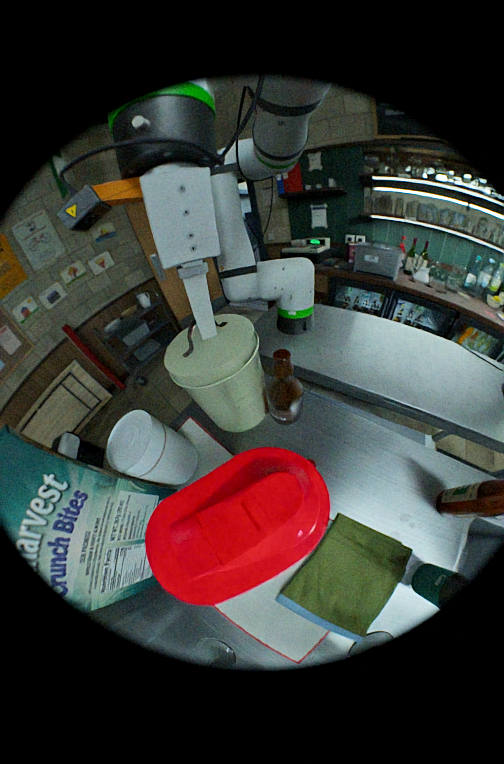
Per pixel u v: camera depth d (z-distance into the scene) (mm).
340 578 117
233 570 77
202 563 78
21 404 807
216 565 76
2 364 561
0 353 525
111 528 109
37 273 671
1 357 542
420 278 752
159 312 2165
